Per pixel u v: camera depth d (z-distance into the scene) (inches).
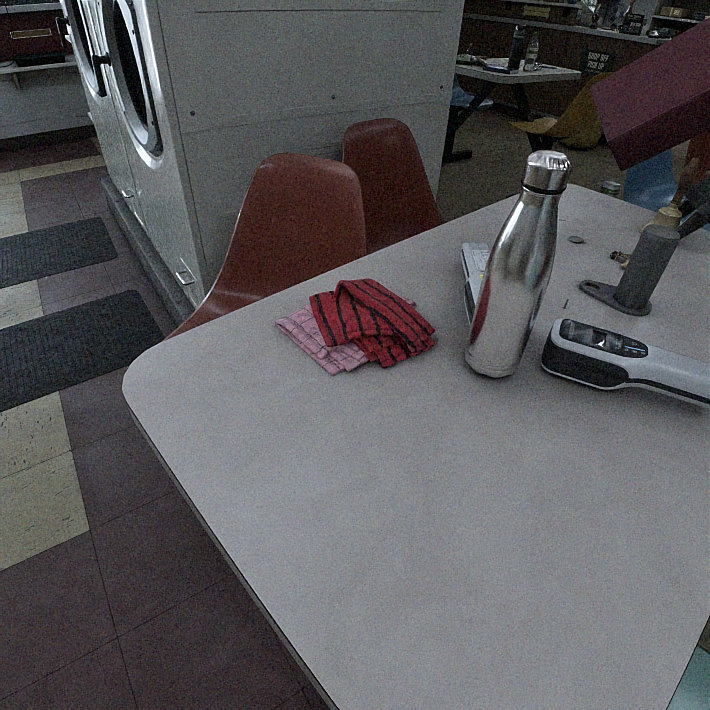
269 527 15.57
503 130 171.56
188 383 20.83
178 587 40.93
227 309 43.92
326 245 39.70
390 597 13.89
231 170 45.28
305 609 13.54
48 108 140.52
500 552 15.08
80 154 137.09
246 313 25.15
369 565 14.65
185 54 37.07
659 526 15.86
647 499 16.73
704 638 38.15
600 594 14.02
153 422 18.98
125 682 34.84
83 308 73.72
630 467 17.86
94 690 34.24
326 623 13.25
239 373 21.44
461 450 18.36
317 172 37.54
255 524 15.63
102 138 86.91
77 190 113.98
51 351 65.25
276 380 21.16
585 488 17.08
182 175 42.82
